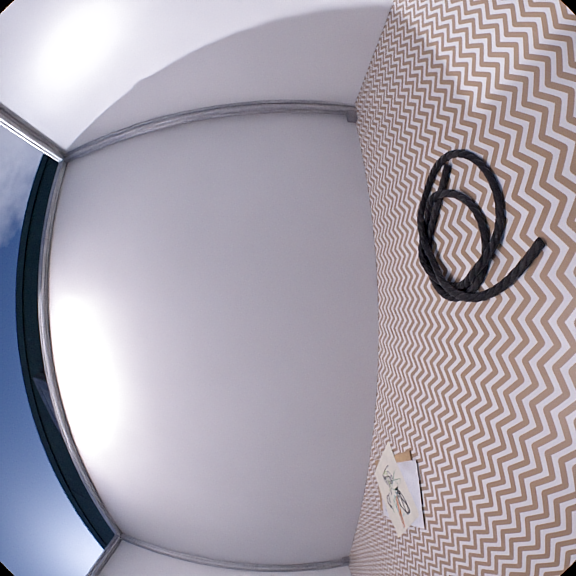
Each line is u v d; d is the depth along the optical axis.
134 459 0.515
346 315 0.547
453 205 0.252
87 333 0.530
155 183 0.551
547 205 0.108
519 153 0.124
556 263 0.107
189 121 0.555
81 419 0.515
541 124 0.083
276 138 0.563
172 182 0.552
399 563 0.217
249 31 0.292
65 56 0.168
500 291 0.177
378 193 0.500
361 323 0.547
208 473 0.521
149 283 0.541
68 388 0.518
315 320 0.545
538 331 0.128
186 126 0.561
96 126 0.468
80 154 0.540
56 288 0.532
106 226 0.544
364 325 0.547
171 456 0.520
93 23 0.129
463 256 0.245
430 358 0.321
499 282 0.176
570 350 0.087
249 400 0.534
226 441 0.528
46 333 0.513
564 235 0.094
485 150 0.170
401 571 0.194
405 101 0.301
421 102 0.258
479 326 0.216
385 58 0.307
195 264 0.545
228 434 0.529
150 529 0.495
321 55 0.370
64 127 0.399
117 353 0.530
